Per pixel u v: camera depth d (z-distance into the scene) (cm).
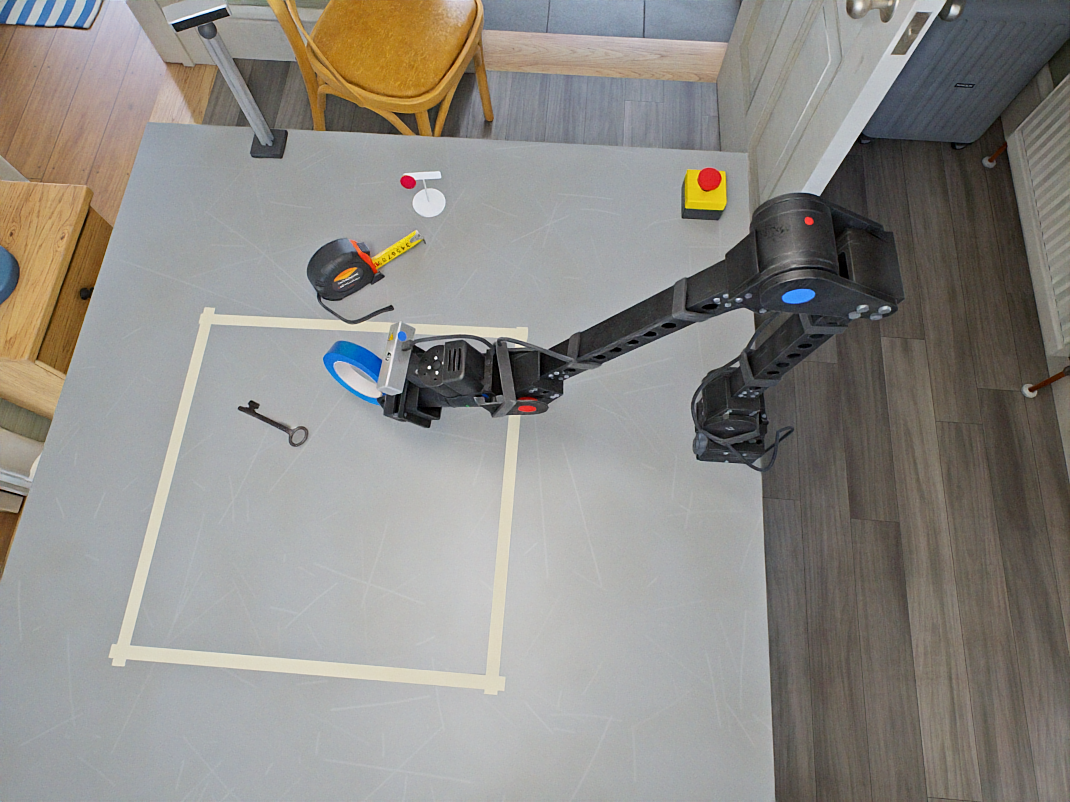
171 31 214.2
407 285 119.4
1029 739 158.2
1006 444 181.9
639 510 105.8
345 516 105.9
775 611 168.2
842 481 178.9
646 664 98.4
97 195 211.1
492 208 124.6
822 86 136.5
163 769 94.4
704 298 64.3
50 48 231.3
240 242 122.7
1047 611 167.6
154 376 114.1
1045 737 158.3
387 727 95.9
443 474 108.0
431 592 102.0
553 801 92.7
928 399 186.3
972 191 208.6
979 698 161.2
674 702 96.7
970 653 164.6
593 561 103.3
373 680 98.0
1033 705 160.6
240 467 108.7
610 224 123.2
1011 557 172.0
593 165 127.5
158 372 114.3
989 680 162.5
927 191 208.8
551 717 96.2
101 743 95.6
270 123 219.8
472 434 110.2
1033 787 154.9
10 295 120.8
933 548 173.0
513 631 100.0
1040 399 186.0
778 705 161.1
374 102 169.3
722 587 101.9
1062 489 177.7
